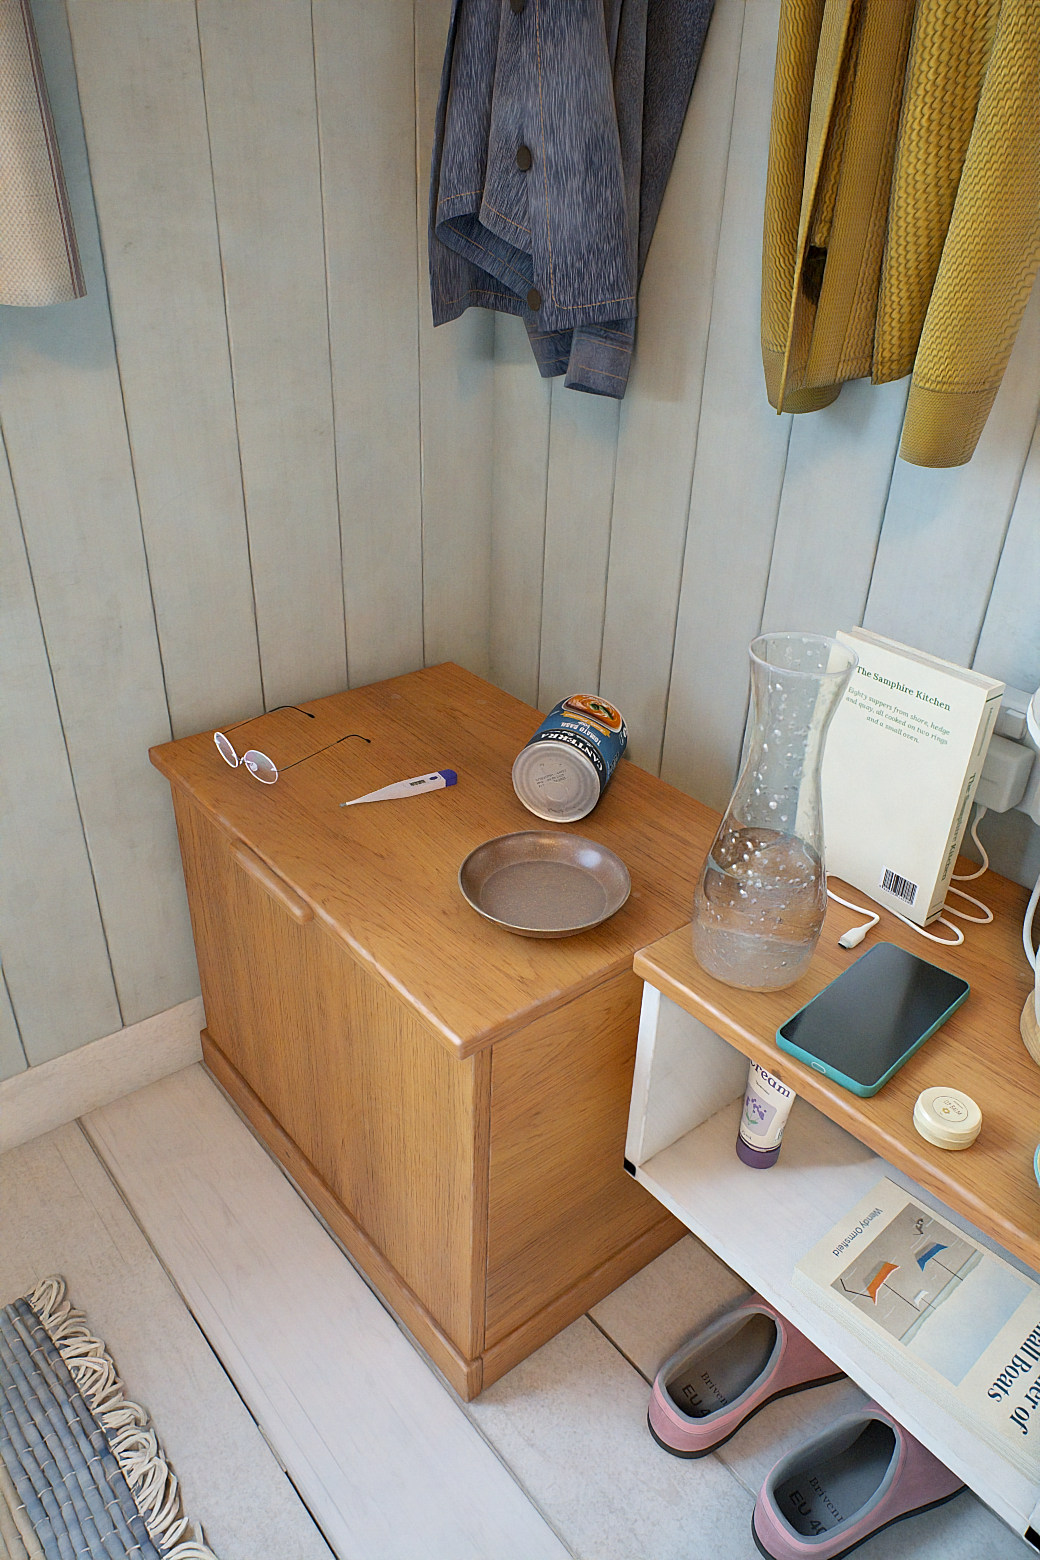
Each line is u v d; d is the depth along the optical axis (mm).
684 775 1210
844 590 974
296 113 1001
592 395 1145
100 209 931
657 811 1075
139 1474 951
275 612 1203
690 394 1043
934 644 920
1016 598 852
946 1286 817
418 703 1267
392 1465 974
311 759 1143
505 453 1285
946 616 903
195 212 980
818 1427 1016
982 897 901
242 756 1143
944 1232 858
